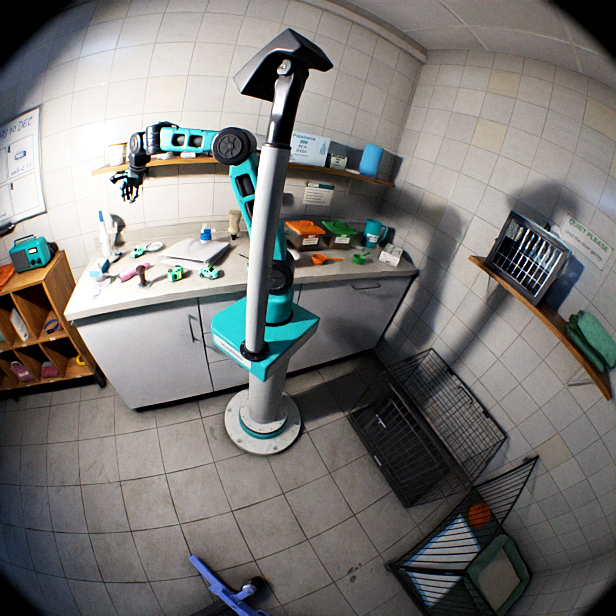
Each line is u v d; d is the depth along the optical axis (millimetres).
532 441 873
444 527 985
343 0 443
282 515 997
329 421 1508
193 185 1040
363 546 906
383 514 1066
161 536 724
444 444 1480
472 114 822
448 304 1361
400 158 1393
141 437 1102
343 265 1246
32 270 635
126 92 510
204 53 544
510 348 1021
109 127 589
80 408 1054
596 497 376
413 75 947
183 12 296
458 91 810
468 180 1030
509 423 1025
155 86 568
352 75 885
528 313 905
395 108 1128
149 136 390
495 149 812
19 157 322
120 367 907
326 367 1859
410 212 1465
